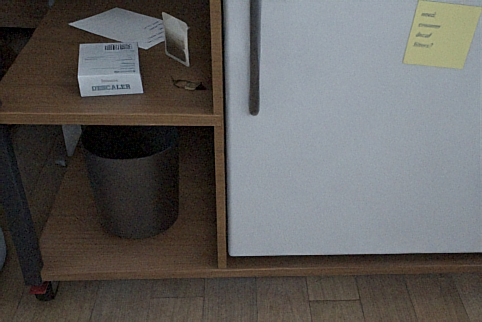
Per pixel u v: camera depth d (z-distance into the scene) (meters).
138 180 0.874
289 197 0.839
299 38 0.706
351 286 1.012
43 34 0.915
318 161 0.808
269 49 0.711
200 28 0.971
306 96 0.751
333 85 0.745
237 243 0.880
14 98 0.753
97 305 0.948
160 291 0.979
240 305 0.964
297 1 0.681
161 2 1.055
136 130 0.974
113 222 0.927
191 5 1.052
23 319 0.919
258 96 0.705
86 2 1.033
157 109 0.752
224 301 0.969
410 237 0.901
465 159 0.827
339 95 0.754
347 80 0.743
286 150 0.794
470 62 0.742
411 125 0.788
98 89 0.766
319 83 0.742
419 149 0.811
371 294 0.999
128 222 0.920
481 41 0.728
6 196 0.790
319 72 0.733
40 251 0.911
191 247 0.936
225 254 0.884
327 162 0.811
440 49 0.728
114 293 0.971
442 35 0.718
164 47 0.903
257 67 0.683
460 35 0.720
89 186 1.048
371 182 0.836
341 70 0.734
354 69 0.735
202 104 0.769
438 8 0.699
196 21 0.994
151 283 0.993
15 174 0.780
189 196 1.041
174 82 0.808
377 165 0.820
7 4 1.515
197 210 1.011
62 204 1.004
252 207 0.844
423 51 0.728
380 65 0.735
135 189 0.882
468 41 0.725
